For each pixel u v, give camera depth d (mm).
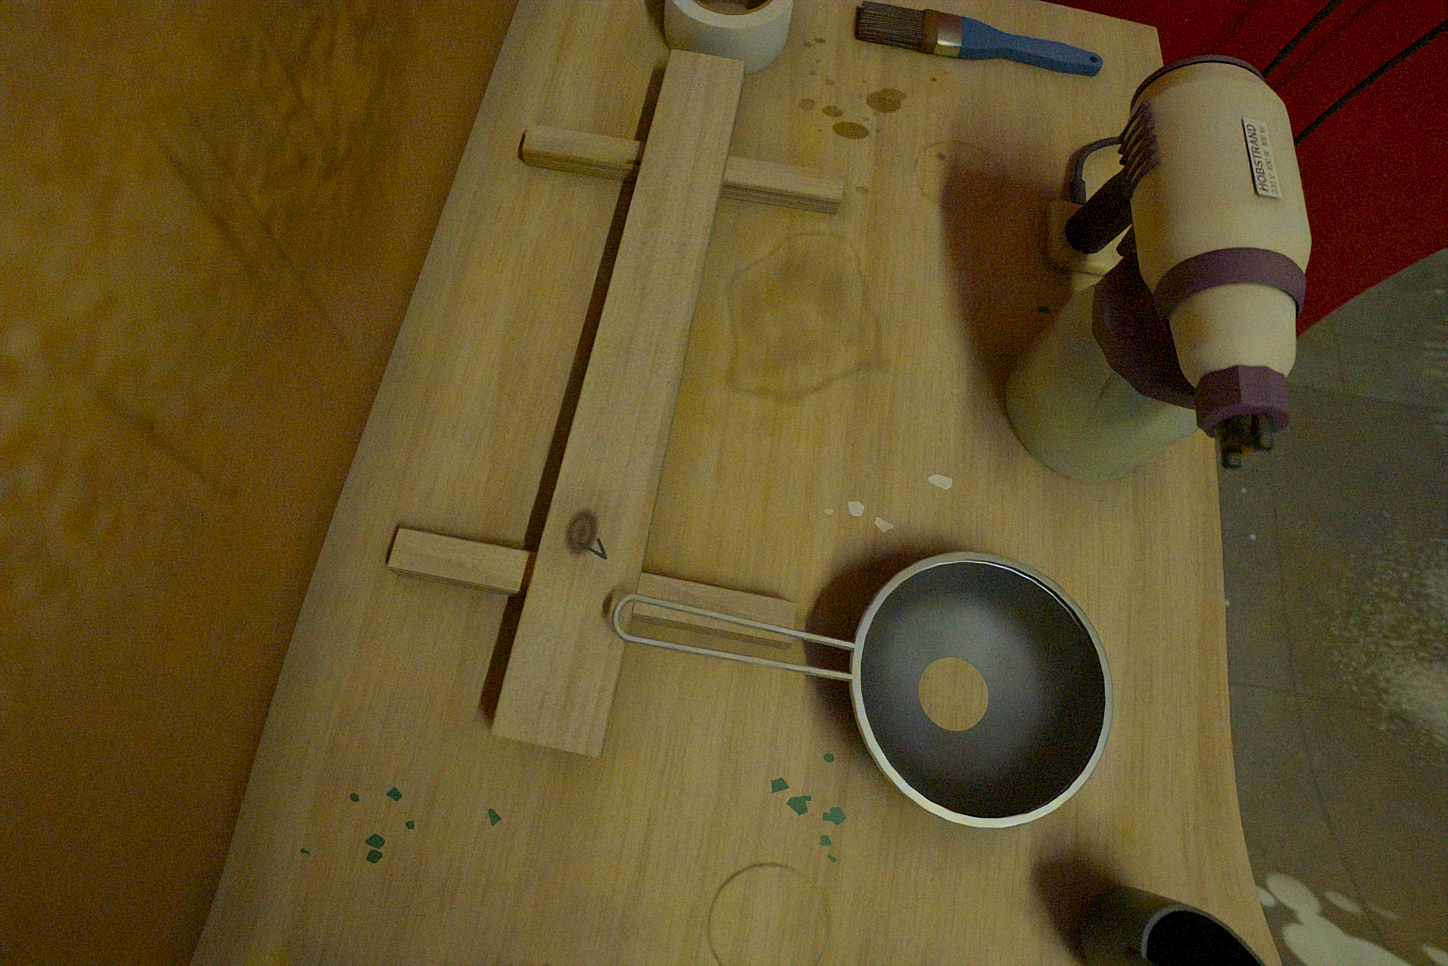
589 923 433
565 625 463
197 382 357
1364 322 1540
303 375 453
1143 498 541
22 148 237
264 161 378
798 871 447
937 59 702
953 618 499
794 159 653
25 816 287
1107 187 543
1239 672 1258
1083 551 526
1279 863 1149
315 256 443
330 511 519
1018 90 690
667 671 490
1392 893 1149
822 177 621
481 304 592
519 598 506
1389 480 1402
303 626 496
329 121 432
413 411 557
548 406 560
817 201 620
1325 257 997
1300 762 1204
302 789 458
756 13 650
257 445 417
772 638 480
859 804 462
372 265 517
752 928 434
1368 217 925
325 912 430
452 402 560
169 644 362
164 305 324
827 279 607
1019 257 619
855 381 573
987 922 435
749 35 651
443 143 601
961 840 454
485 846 449
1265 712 1232
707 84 634
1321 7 716
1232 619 1294
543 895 439
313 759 465
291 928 426
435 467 540
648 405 521
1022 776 453
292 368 440
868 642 476
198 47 312
